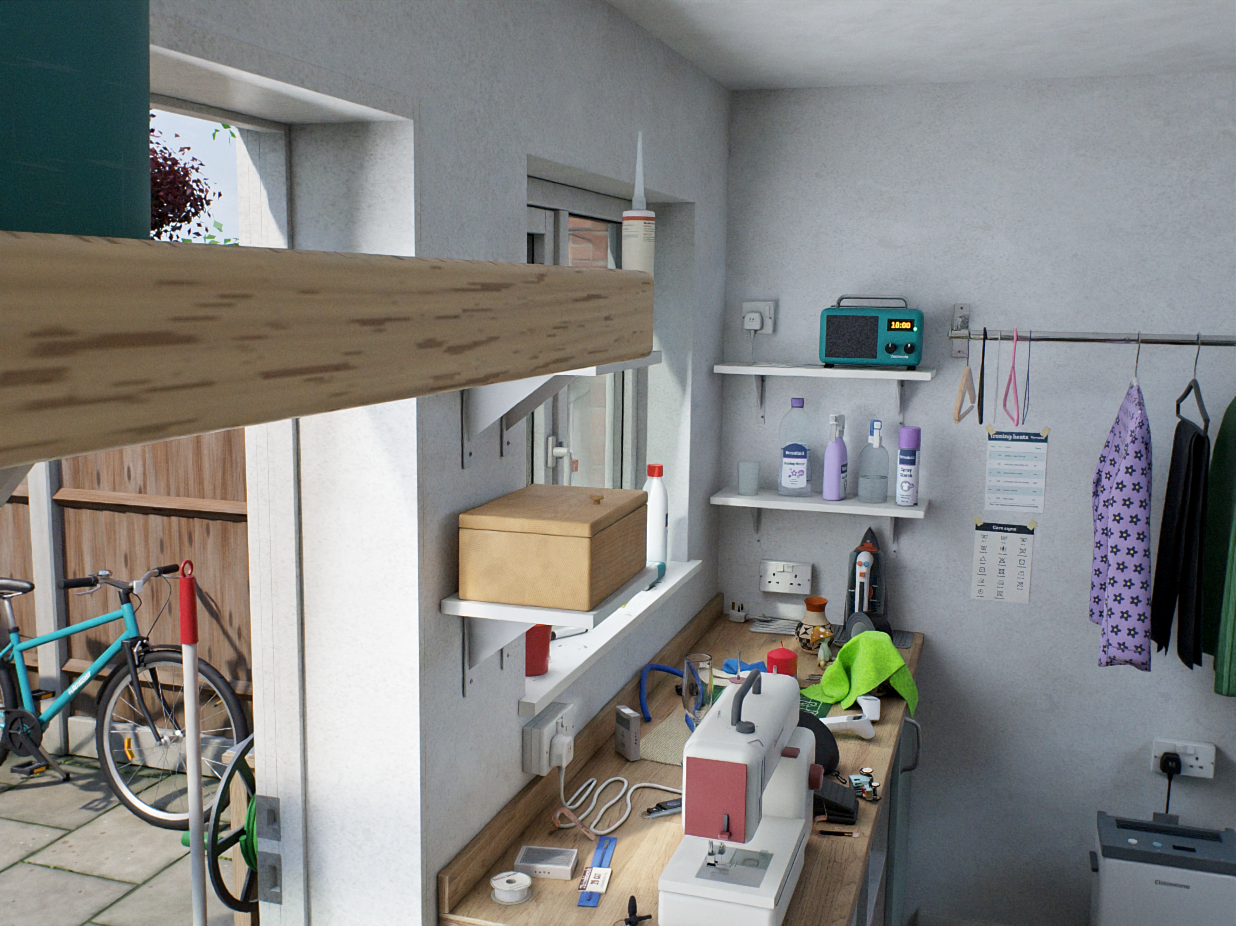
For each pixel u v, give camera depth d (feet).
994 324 10.351
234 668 14.609
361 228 5.363
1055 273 10.148
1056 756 10.668
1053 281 10.161
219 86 4.382
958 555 10.701
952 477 10.628
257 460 5.691
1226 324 9.800
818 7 7.585
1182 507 8.792
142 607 14.917
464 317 0.542
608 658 8.320
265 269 0.396
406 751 5.649
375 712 5.673
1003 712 10.760
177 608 14.738
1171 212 9.816
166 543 14.686
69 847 12.958
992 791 10.883
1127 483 8.492
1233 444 8.970
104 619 13.598
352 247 5.389
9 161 0.628
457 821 6.085
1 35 0.617
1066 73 9.733
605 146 7.644
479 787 6.325
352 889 5.846
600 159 7.568
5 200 0.628
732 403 11.151
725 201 10.842
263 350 0.398
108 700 13.585
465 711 6.100
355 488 5.547
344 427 5.523
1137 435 8.484
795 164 10.690
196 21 3.829
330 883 5.881
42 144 0.648
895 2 7.427
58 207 0.663
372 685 5.658
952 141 10.261
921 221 10.425
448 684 5.891
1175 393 9.985
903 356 10.133
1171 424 10.025
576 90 7.095
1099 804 10.609
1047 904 10.865
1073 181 10.011
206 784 14.627
